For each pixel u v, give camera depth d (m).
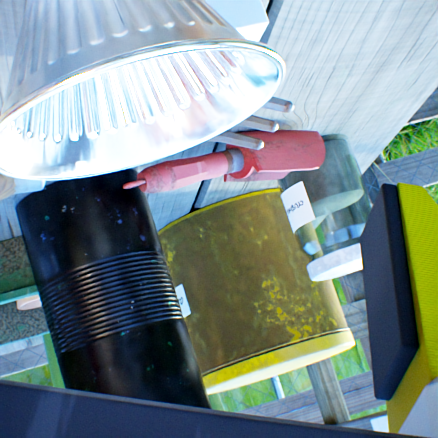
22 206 0.767
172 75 0.436
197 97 0.436
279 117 0.792
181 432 0.079
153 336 0.729
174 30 0.353
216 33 0.361
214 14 0.376
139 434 0.078
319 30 0.640
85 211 0.744
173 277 1.024
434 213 0.128
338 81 0.751
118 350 0.721
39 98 0.343
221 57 0.418
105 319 0.726
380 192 0.131
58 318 0.743
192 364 0.747
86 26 0.356
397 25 0.674
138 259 0.746
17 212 0.777
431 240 0.124
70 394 0.080
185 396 0.726
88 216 0.743
